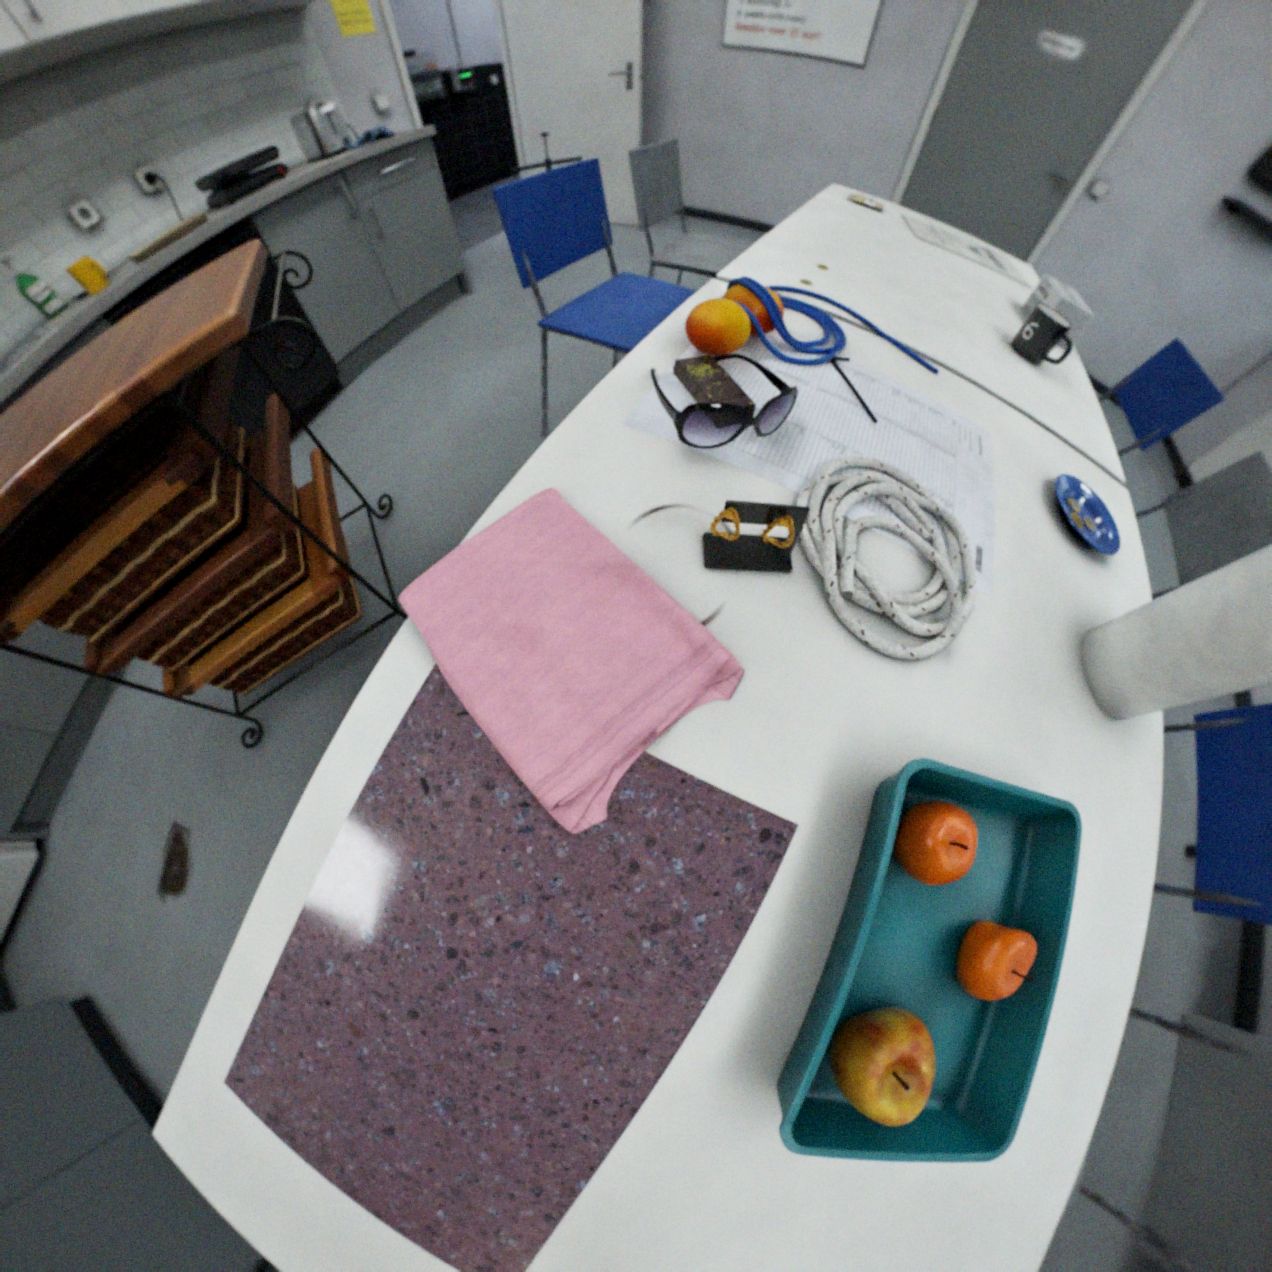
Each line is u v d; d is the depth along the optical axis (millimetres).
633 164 824
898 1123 134
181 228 617
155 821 857
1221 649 167
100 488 476
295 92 766
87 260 481
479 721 288
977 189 1347
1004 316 594
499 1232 143
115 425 282
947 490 379
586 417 403
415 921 239
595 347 1581
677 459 381
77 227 516
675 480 372
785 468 379
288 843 253
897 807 223
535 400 1448
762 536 313
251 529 577
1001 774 273
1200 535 540
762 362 446
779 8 972
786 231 664
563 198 756
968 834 214
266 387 1171
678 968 232
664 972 231
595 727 281
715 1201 157
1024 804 231
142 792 887
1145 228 969
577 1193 160
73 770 884
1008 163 1145
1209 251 836
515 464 1325
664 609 304
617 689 290
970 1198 137
